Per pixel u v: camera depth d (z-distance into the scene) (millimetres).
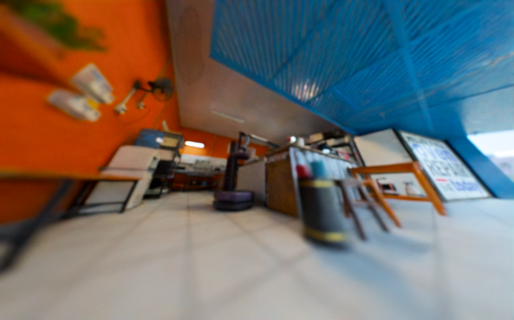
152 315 245
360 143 2967
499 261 433
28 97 553
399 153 2356
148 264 395
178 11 1464
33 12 406
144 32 1171
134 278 338
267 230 690
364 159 2816
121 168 1184
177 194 2611
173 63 2076
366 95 1672
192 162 4137
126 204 1041
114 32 870
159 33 1421
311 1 806
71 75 690
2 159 530
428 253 478
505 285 329
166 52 1723
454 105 1749
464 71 1219
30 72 425
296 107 3290
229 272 364
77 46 514
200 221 834
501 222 893
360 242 561
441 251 493
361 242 561
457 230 725
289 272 367
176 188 3610
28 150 604
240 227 731
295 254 460
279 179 1244
